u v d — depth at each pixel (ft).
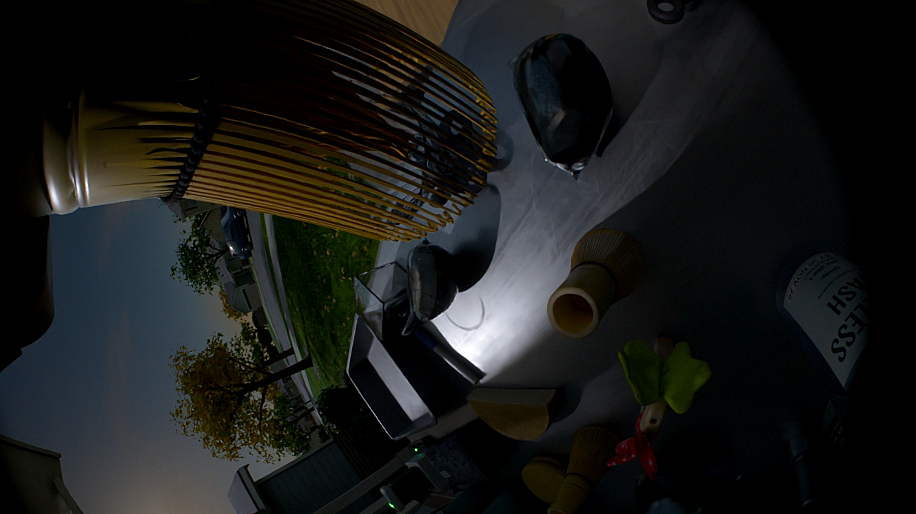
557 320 0.399
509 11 0.394
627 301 0.545
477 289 0.962
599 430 0.723
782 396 0.208
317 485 11.716
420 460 1.760
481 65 0.552
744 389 0.306
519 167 0.640
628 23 0.230
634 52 0.267
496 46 0.486
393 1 0.773
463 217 0.877
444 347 1.277
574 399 0.778
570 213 0.587
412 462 1.849
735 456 0.317
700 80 0.195
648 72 0.273
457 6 0.471
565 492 0.585
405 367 1.374
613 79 0.340
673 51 0.202
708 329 0.379
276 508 10.091
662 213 0.401
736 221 0.264
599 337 0.643
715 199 0.289
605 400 0.679
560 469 0.858
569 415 0.814
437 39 0.773
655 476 0.357
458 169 0.717
